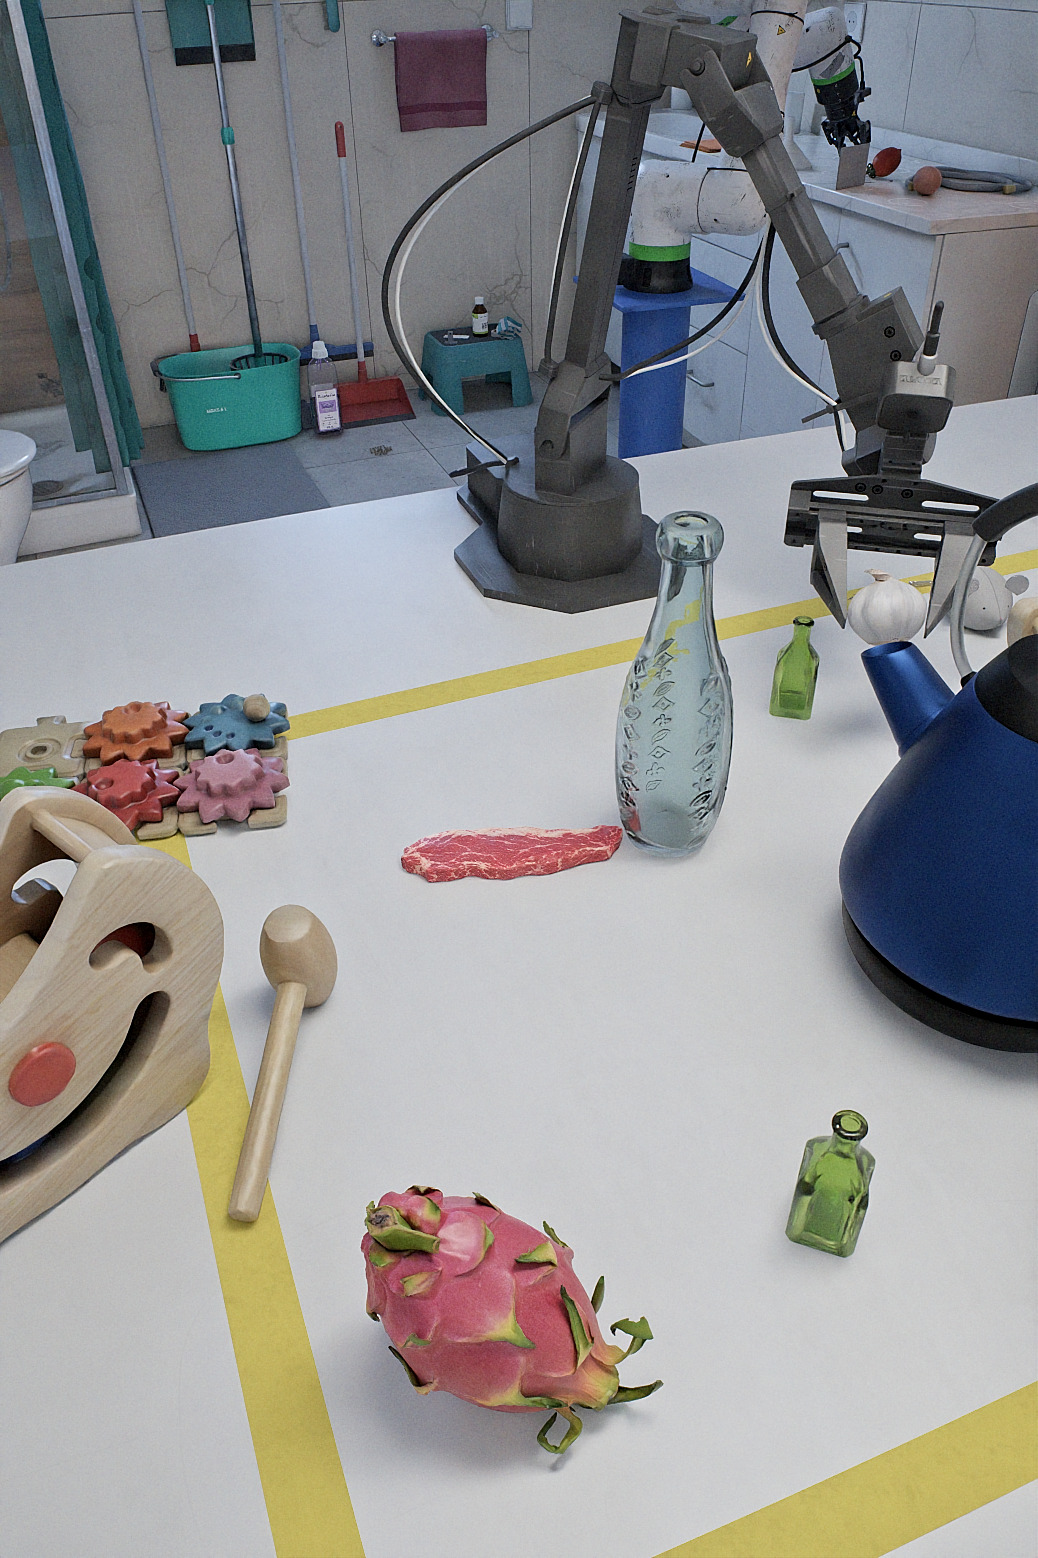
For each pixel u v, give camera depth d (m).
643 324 2.480
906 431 0.781
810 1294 0.493
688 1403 0.457
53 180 2.568
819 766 0.803
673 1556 0.411
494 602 1.005
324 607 1.004
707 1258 0.508
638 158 0.858
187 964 0.537
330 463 3.510
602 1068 0.595
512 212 3.846
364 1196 0.536
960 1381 0.460
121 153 3.330
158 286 3.579
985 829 0.535
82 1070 0.511
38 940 0.547
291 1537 0.418
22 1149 0.502
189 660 0.936
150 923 0.559
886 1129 0.560
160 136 3.295
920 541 0.812
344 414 3.855
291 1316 0.489
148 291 3.576
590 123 0.815
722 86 0.748
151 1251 0.515
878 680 0.619
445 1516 0.424
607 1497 0.429
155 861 0.497
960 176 2.594
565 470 0.972
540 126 0.815
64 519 3.017
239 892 0.709
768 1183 0.538
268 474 3.429
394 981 0.647
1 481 2.348
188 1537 0.419
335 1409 0.457
